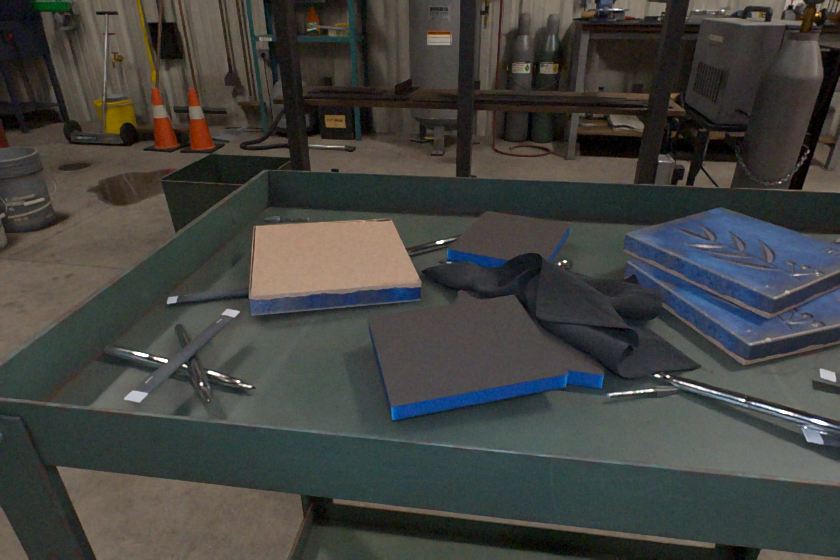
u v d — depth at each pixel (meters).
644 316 0.457
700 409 0.367
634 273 0.516
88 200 3.208
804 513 0.264
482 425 0.354
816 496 0.258
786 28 1.940
